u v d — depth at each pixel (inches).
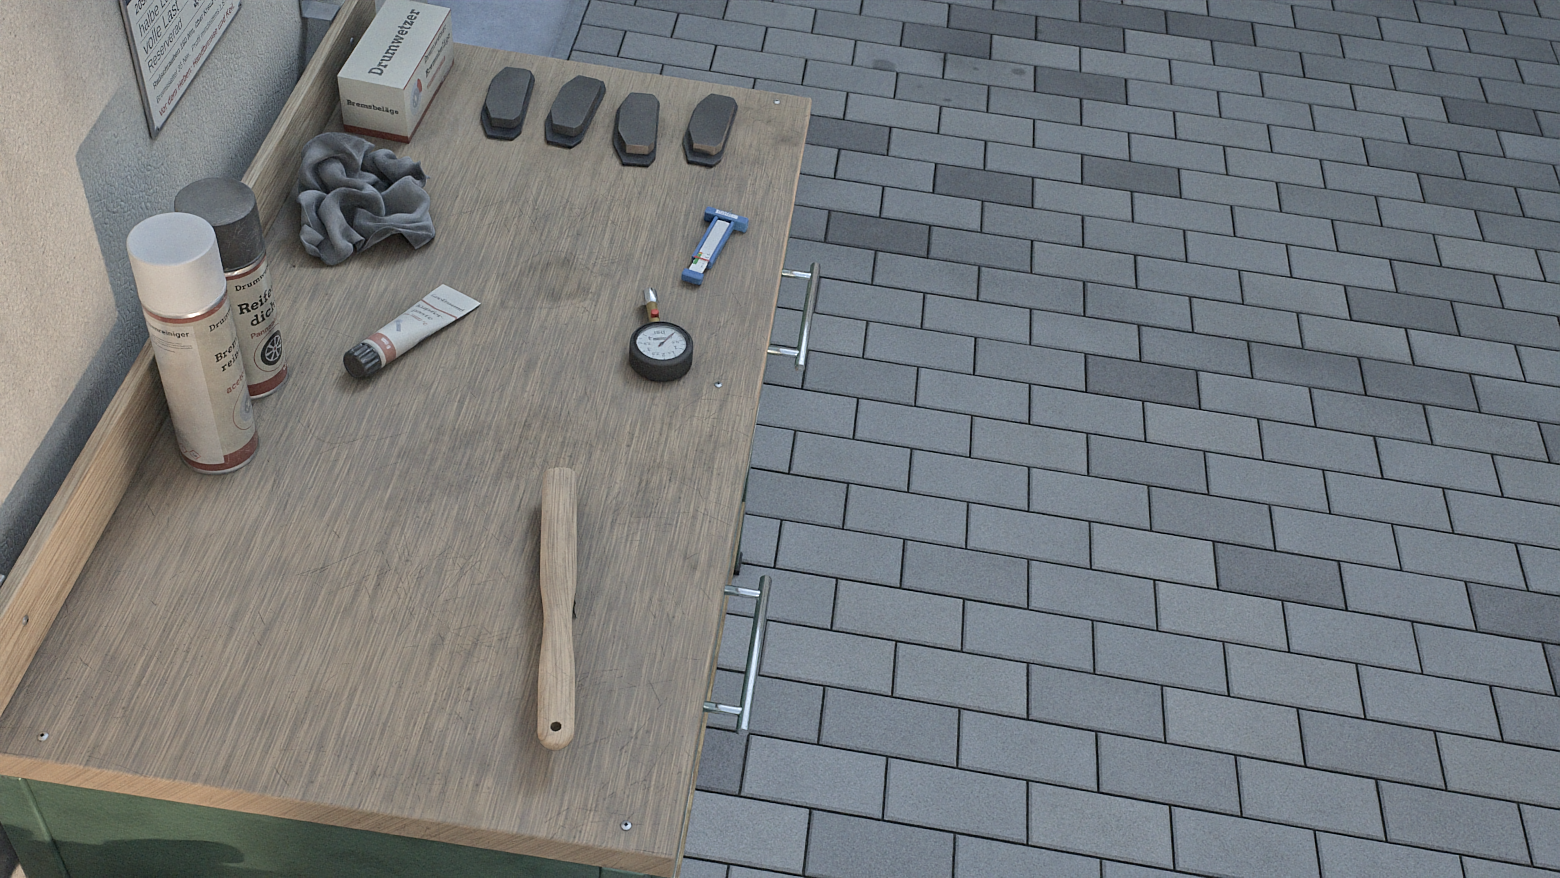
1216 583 99.06
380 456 55.33
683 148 69.10
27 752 46.43
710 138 68.66
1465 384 113.44
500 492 54.67
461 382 58.14
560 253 63.59
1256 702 92.87
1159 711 91.71
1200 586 98.64
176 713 47.71
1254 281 119.37
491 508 54.15
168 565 51.38
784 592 95.10
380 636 50.18
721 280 63.35
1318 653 95.73
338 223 61.58
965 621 94.97
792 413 105.59
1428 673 95.57
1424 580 100.42
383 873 48.90
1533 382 114.41
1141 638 95.23
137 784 46.52
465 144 67.86
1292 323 116.40
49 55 47.85
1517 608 99.56
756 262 64.31
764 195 67.36
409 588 51.55
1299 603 98.55
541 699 47.17
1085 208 123.80
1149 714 91.51
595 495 54.95
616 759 47.86
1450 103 138.11
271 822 47.49
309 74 65.58
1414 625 98.02
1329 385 112.16
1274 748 90.71
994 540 99.48
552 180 66.74
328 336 59.16
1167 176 127.54
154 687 48.25
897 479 102.29
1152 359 112.43
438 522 53.53
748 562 96.55
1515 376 114.47
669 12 137.61
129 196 54.52
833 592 95.55
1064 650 94.09
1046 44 139.36
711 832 83.79
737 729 53.37
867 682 91.20
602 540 53.60
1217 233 123.15
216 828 48.16
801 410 105.86
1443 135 134.67
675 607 51.94
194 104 58.72
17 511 50.08
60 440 52.20
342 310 60.18
